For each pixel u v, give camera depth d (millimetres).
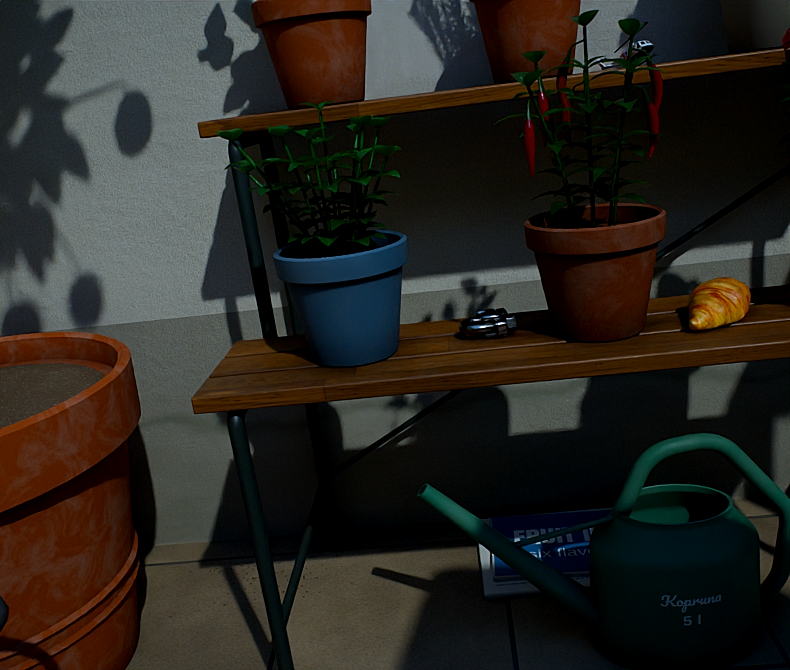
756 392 1248
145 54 1131
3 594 888
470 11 1092
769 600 986
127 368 1009
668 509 1031
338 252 940
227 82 1138
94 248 1227
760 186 1115
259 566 898
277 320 1249
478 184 1166
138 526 1383
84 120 1165
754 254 1179
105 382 945
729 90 1108
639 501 1011
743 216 1162
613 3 1080
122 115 1160
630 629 951
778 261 1181
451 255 1202
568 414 1276
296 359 914
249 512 875
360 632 1101
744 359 788
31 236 1225
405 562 1250
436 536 1311
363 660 1045
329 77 956
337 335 844
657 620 933
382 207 1184
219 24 1114
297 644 1093
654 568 914
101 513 980
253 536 885
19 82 1153
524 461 1307
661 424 1274
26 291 1255
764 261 1182
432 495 948
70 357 1190
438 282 1217
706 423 1269
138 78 1142
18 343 1206
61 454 877
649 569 916
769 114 1115
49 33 1129
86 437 907
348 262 801
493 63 986
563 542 1219
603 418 1275
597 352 814
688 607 921
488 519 1325
